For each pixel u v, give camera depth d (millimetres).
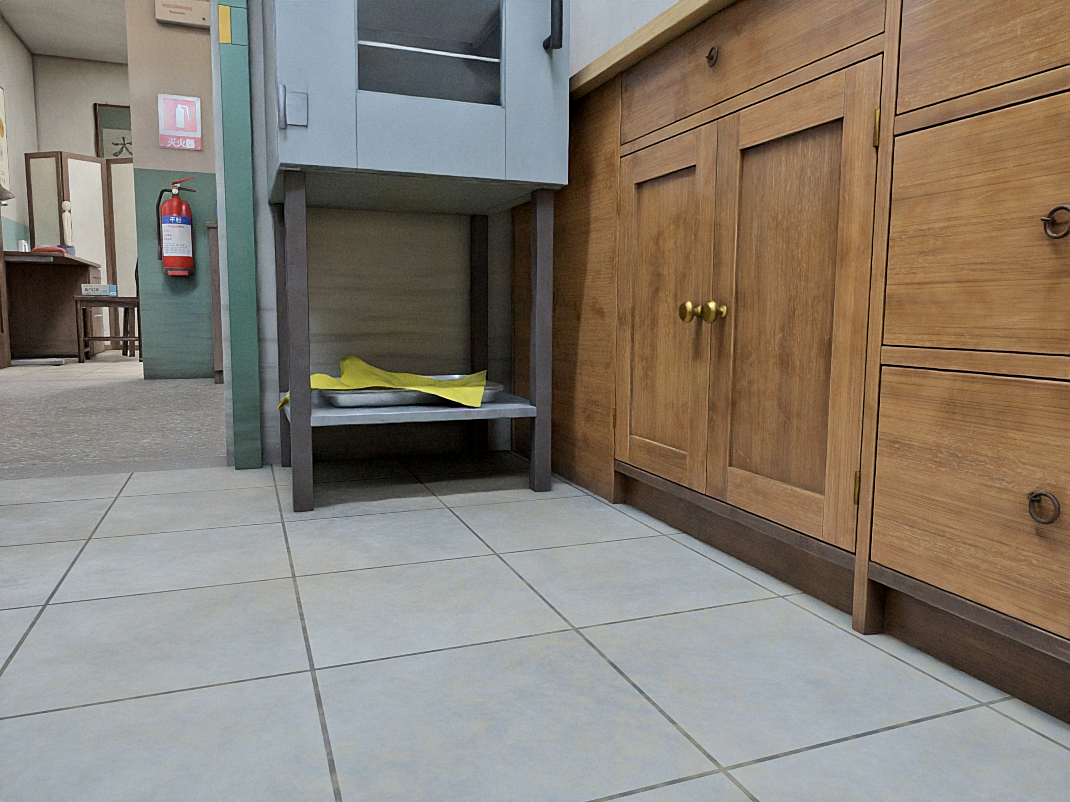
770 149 1034
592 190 1543
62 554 1163
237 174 1722
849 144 890
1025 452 702
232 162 1716
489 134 1425
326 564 1128
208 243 4106
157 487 1606
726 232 1120
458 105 1399
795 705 732
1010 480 716
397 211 1890
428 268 1950
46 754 641
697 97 1178
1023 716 716
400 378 1838
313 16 1293
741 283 1103
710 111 1147
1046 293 678
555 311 1745
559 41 1393
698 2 1113
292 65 1289
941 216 777
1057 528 676
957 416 767
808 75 950
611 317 1482
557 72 1461
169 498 1513
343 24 1312
